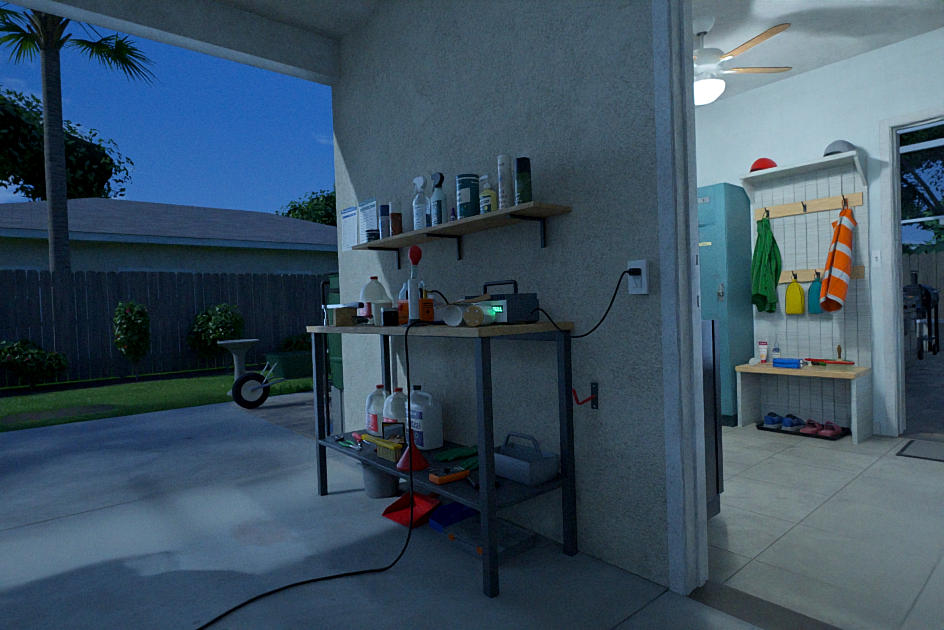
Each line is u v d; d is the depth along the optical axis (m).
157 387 7.302
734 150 4.221
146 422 4.921
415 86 2.776
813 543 2.032
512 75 2.222
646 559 1.817
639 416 1.816
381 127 3.059
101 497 2.867
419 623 1.607
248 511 2.582
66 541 2.306
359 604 1.724
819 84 3.752
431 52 2.656
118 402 6.103
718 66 3.005
